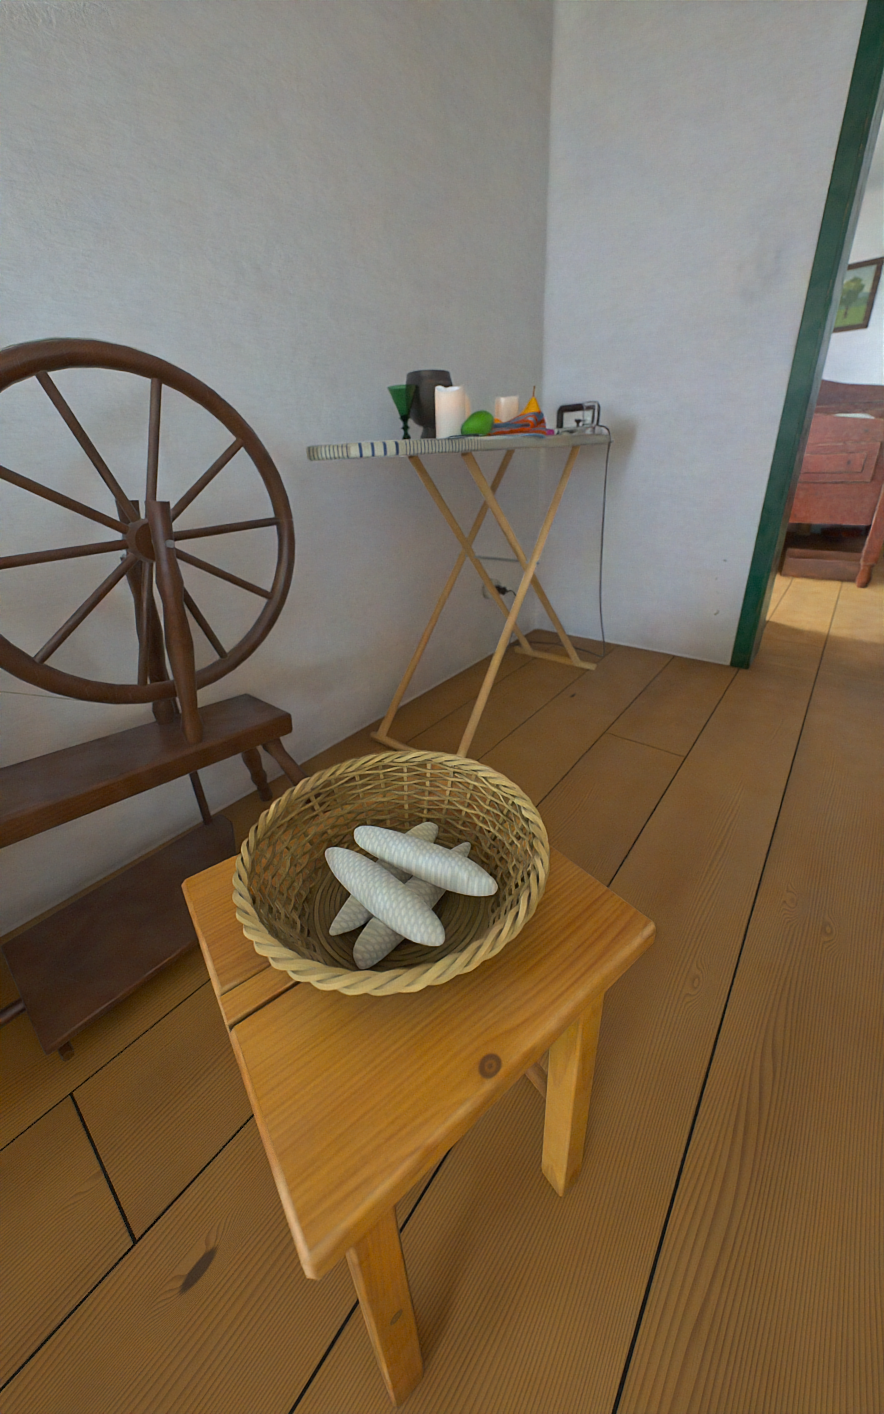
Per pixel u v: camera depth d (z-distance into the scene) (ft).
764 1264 1.740
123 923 2.905
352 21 3.586
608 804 3.996
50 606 2.969
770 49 4.349
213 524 3.613
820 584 9.403
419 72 4.102
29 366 2.034
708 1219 1.847
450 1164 2.028
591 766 4.479
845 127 4.199
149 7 2.718
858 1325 1.611
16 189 2.483
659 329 5.563
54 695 3.085
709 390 5.462
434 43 4.151
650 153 5.098
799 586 9.354
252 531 3.859
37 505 2.818
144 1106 2.267
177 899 3.046
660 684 5.910
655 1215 1.864
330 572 4.534
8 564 2.140
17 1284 1.788
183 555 2.693
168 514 2.396
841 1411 1.472
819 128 4.325
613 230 5.522
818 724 4.921
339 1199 0.884
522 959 1.281
